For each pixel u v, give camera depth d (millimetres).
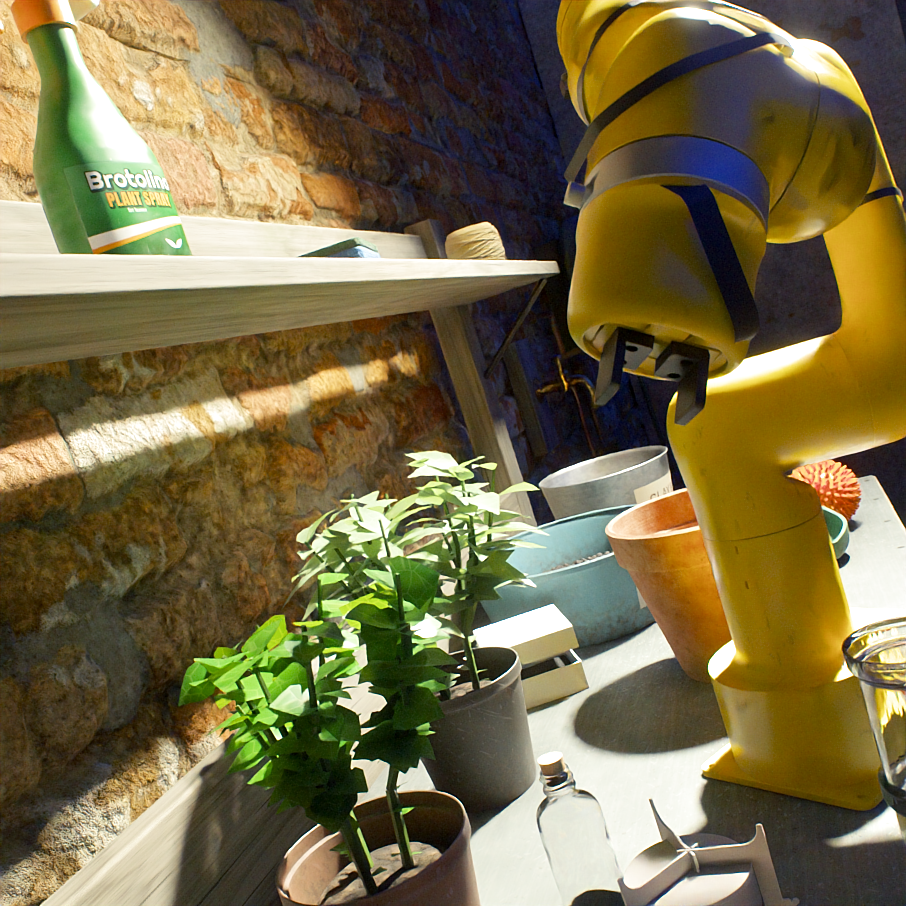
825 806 588
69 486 703
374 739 492
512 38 2928
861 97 404
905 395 568
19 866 588
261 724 454
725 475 597
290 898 509
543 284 1399
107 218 534
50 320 448
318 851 550
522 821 687
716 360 372
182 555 828
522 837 665
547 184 2868
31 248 642
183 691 523
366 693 871
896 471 3134
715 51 377
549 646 885
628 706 826
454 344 1436
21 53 786
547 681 891
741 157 364
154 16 994
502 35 2841
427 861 518
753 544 602
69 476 707
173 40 1028
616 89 392
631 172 364
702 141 361
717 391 600
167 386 862
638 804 660
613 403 2964
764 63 383
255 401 992
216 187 1038
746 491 595
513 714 719
